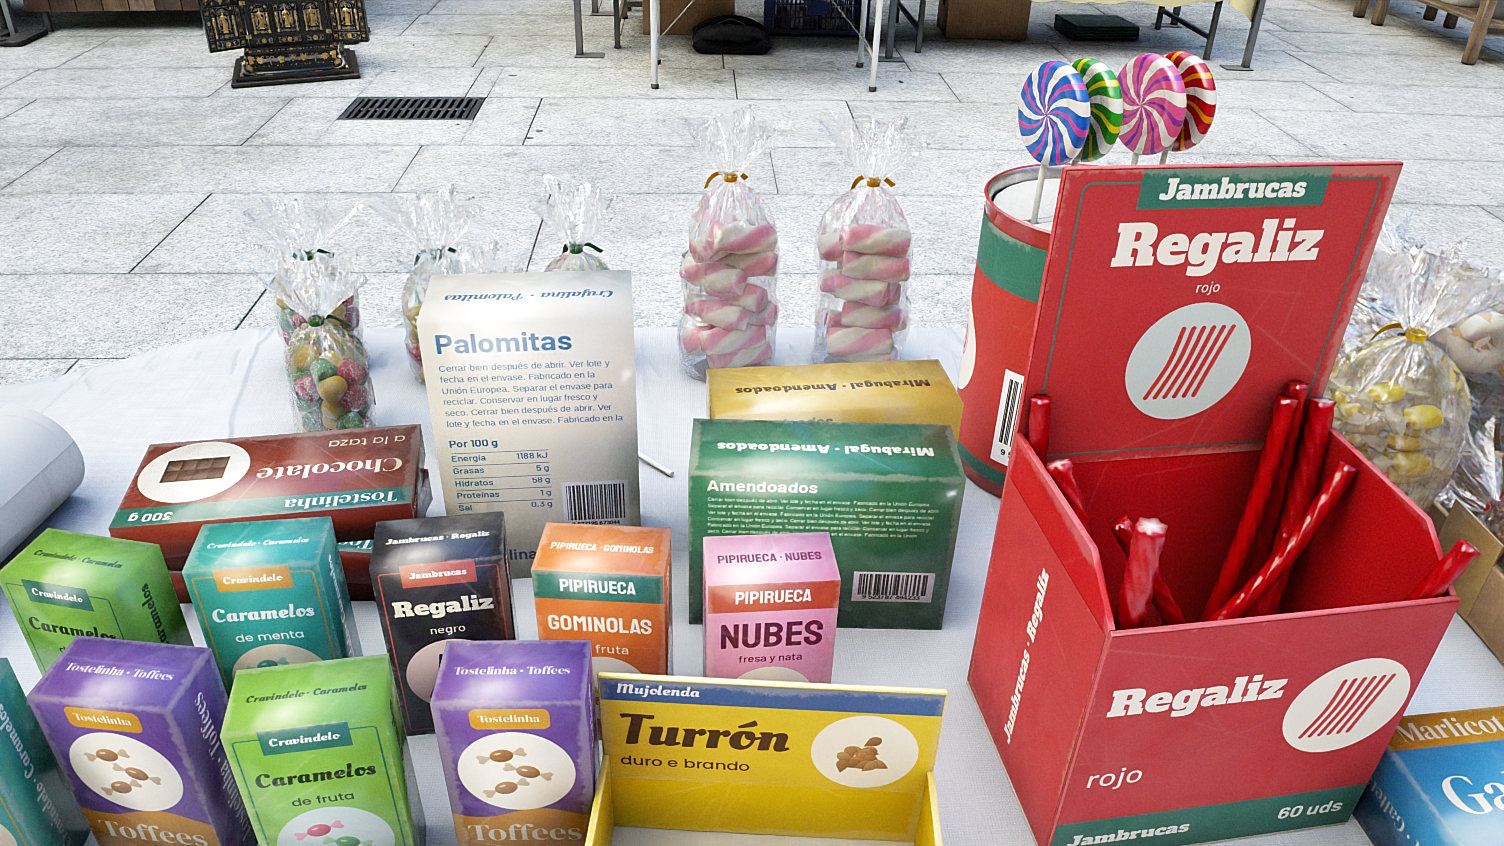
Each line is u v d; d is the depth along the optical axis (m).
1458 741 0.507
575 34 4.721
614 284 0.614
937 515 0.593
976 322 0.723
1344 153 3.892
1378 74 4.931
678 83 4.423
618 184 3.408
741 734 0.474
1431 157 3.891
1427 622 0.449
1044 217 0.686
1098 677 0.437
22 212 3.132
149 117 3.928
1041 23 5.599
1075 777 0.468
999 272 0.685
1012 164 3.667
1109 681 0.437
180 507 0.604
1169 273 0.474
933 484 0.582
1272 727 0.471
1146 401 0.511
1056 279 0.468
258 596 0.507
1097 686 0.439
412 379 0.871
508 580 0.534
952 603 0.659
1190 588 0.585
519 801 0.465
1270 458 0.517
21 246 2.923
